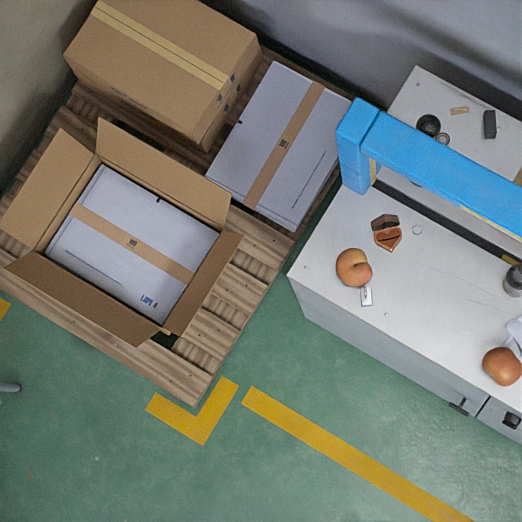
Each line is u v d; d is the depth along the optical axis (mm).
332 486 4013
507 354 3192
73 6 4003
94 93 4145
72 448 4100
